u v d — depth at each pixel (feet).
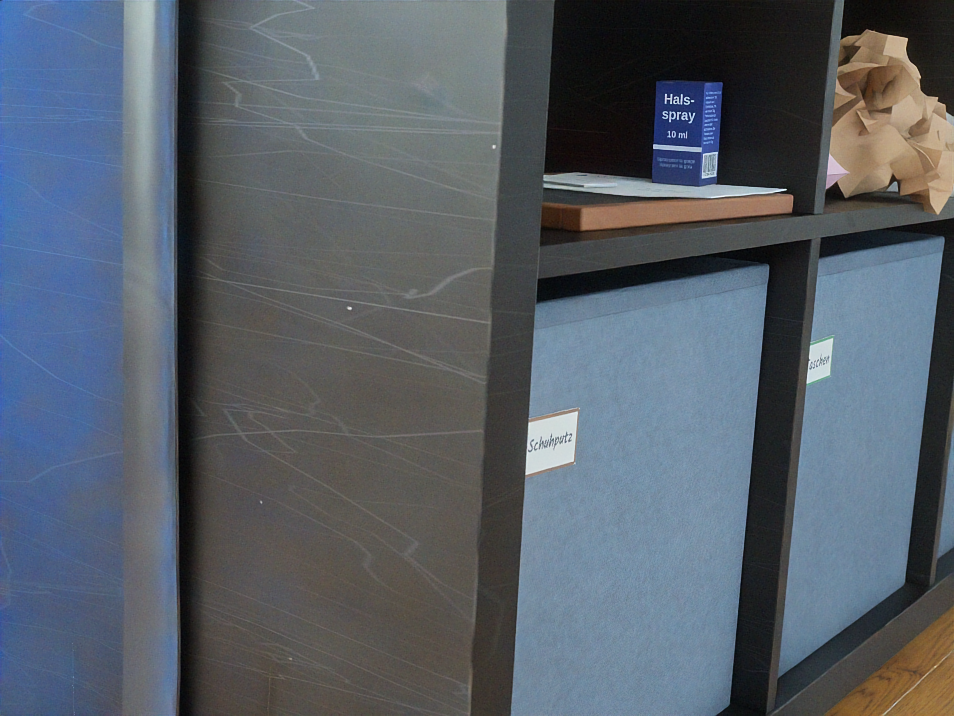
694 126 3.083
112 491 2.663
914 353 3.968
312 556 2.380
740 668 3.324
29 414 2.780
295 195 2.300
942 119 3.649
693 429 2.933
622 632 2.813
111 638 2.720
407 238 2.176
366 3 2.165
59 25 2.584
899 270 3.765
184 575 2.574
